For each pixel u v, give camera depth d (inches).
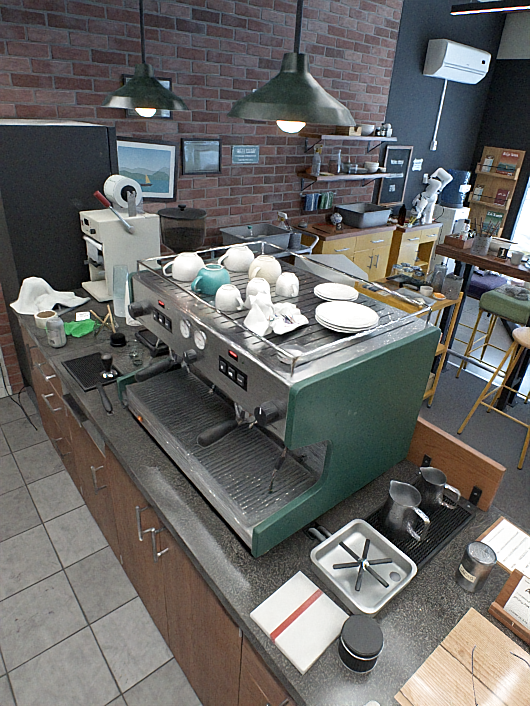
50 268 89.45
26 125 76.84
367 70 152.40
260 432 47.73
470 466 46.50
